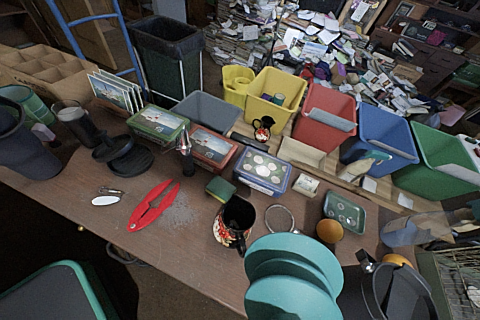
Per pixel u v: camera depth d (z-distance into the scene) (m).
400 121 1.042
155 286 0.954
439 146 1.066
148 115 0.586
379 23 2.628
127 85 0.595
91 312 0.677
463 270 0.578
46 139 0.482
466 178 0.776
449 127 2.672
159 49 1.054
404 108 2.200
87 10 1.582
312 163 0.965
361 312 0.240
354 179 0.871
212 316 0.923
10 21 1.719
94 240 1.029
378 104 2.271
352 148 0.912
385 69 2.562
